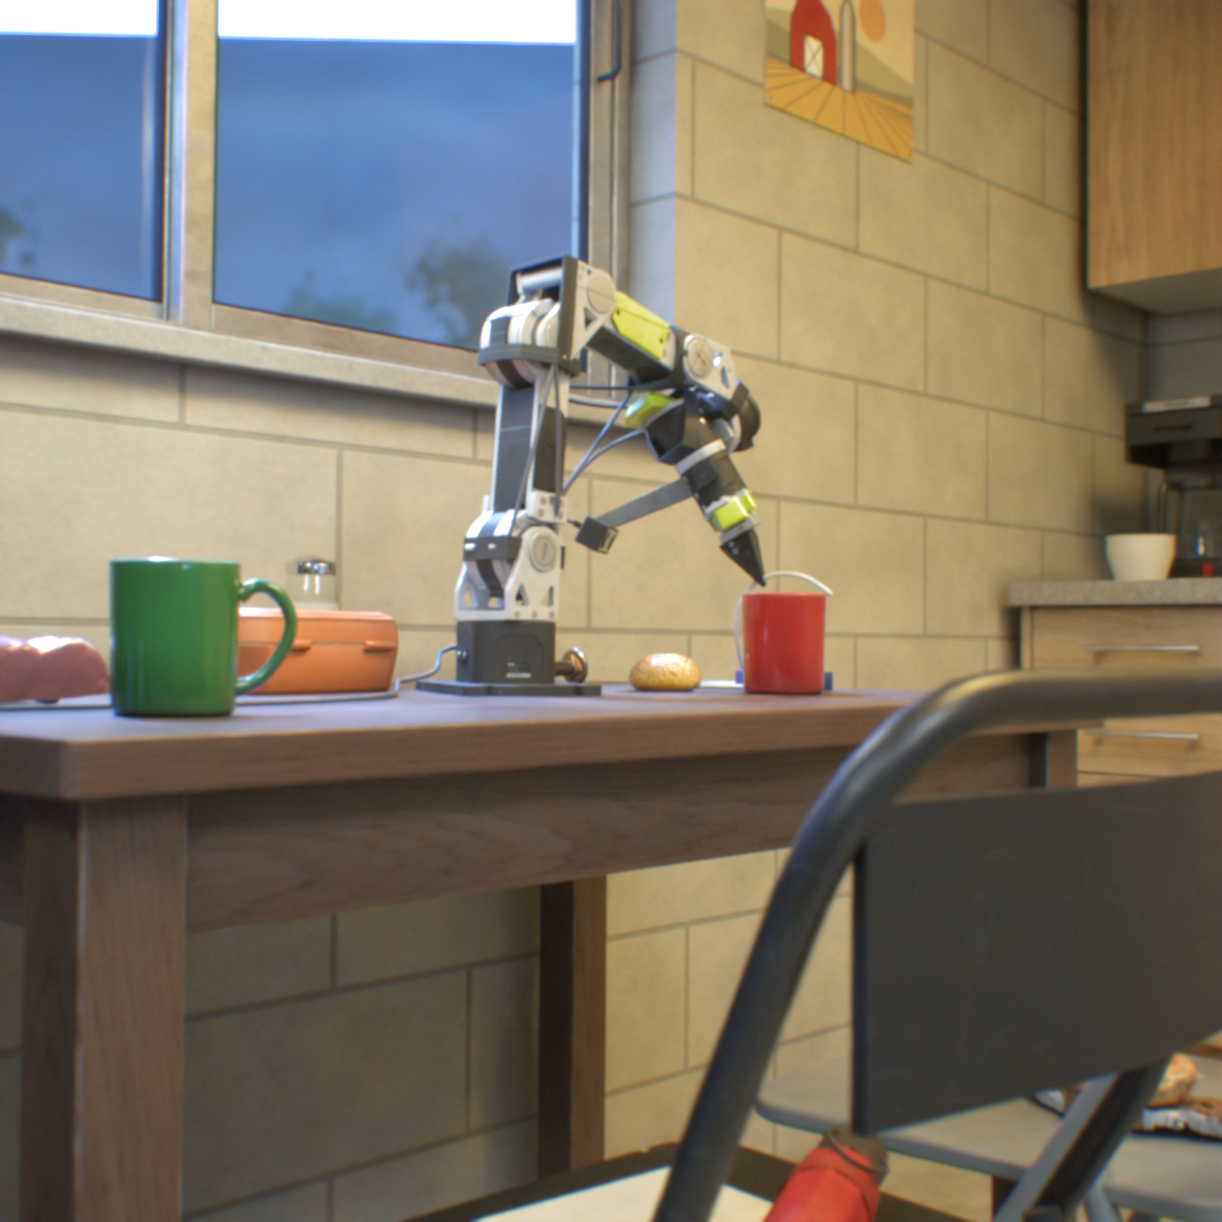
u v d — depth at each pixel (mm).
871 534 2558
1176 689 698
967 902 609
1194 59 2907
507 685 1394
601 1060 1944
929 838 597
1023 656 2839
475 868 995
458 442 1920
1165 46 2946
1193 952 714
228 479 1685
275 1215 1717
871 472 2560
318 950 1762
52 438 1541
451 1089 1901
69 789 757
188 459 1650
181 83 1763
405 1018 1851
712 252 2274
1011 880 625
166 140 1781
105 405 1582
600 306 1515
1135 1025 675
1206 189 2886
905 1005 588
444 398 1867
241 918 871
